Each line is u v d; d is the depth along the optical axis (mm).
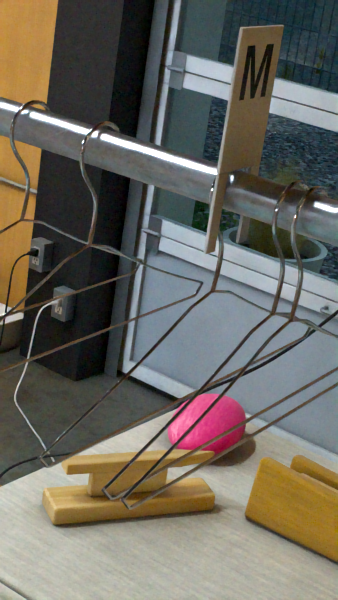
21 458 3923
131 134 4311
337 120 3837
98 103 4193
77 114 4263
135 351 4595
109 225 4384
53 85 4307
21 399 4327
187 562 1943
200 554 1971
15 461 3899
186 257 4326
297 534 2031
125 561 1920
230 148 882
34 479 2121
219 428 2269
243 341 886
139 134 4310
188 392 4445
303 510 2021
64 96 4284
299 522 2027
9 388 4397
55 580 1843
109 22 4092
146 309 4519
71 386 4490
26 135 999
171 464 852
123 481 2036
